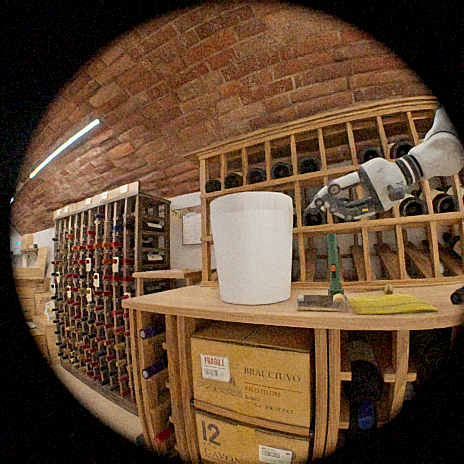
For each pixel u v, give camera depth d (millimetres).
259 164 1125
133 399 1057
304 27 599
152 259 1299
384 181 379
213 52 715
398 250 605
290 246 561
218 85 835
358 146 926
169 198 1457
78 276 1365
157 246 1450
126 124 1048
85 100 911
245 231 503
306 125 743
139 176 1373
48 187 1661
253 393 453
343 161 995
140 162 1274
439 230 800
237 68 762
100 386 1252
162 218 1372
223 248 534
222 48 701
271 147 842
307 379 409
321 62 697
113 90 875
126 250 1214
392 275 640
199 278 1038
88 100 916
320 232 735
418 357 371
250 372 461
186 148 1136
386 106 625
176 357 561
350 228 695
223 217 528
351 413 433
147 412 579
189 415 513
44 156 1295
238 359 476
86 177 1466
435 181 817
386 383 471
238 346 480
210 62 750
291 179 754
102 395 1242
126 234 1228
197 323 600
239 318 450
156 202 1386
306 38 636
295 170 761
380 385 399
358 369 439
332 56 671
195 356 528
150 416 576
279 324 413
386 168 376
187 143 1108
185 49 712
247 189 827
